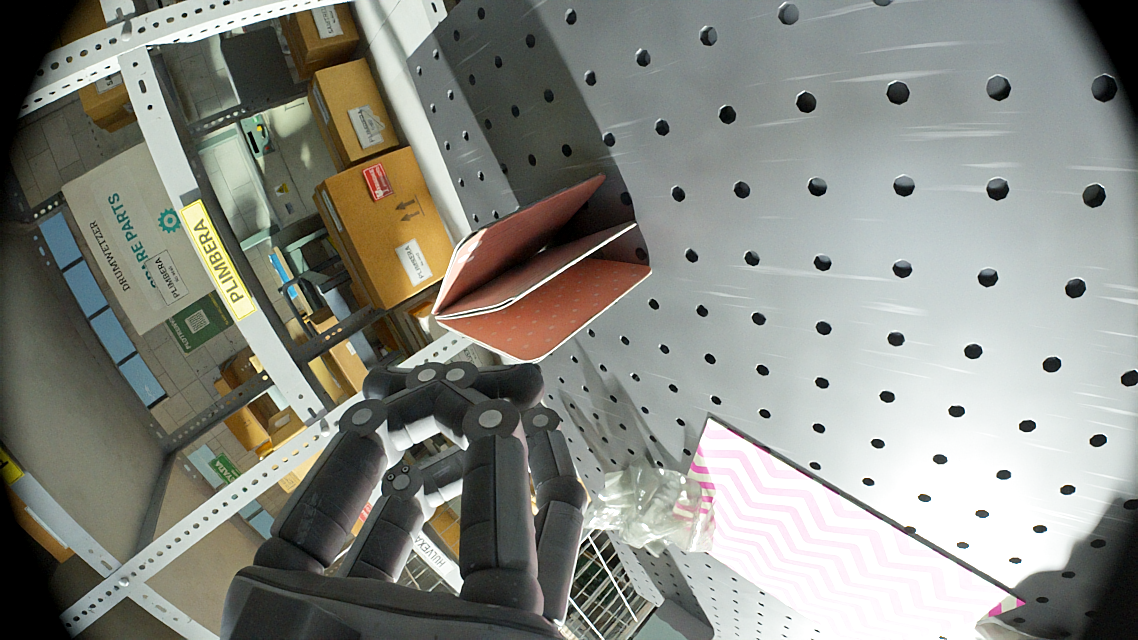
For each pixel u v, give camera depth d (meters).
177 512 0.562
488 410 0.116
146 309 0.473
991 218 0.147
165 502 0.540
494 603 0.070
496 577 0.075
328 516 0.089
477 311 0.290
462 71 0.373
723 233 0.279
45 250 0.426
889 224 0.192
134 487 0.467
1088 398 0.131
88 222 0.378
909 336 0.213
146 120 0.294
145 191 0.440
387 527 0.120
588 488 0.773
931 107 0.144
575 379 0.557
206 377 2.522
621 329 0.425
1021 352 0.159
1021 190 0.129
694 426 0.425
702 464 0.447
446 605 0.067
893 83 0.159
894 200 0.183
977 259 0.161
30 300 0.365
